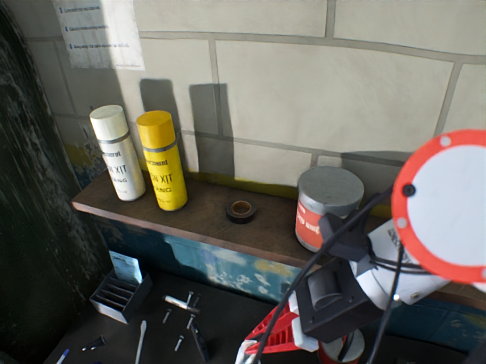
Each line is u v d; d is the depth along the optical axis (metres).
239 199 0.662
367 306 0.286
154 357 0.820
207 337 0.865
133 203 0.692
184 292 0.983
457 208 0.151
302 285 0.348
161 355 0.825
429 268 0.156
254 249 0.580
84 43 0.622
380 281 0.277
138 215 0.661
